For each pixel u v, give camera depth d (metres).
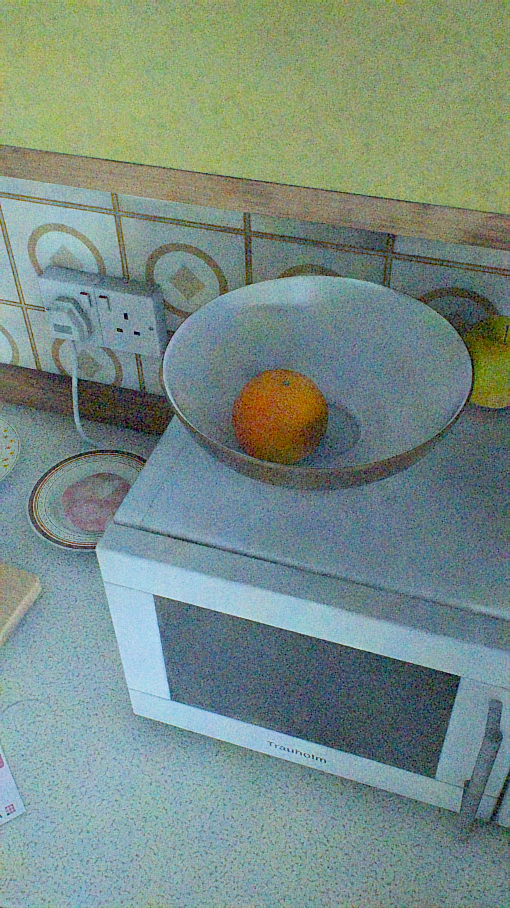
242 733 0.805
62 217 0.984
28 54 0.513
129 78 0.502
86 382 1.150
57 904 0.742
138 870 0.760
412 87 0.455
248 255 0.938
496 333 0.759
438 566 0.653
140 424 1.154
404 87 0.456
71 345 1.051
